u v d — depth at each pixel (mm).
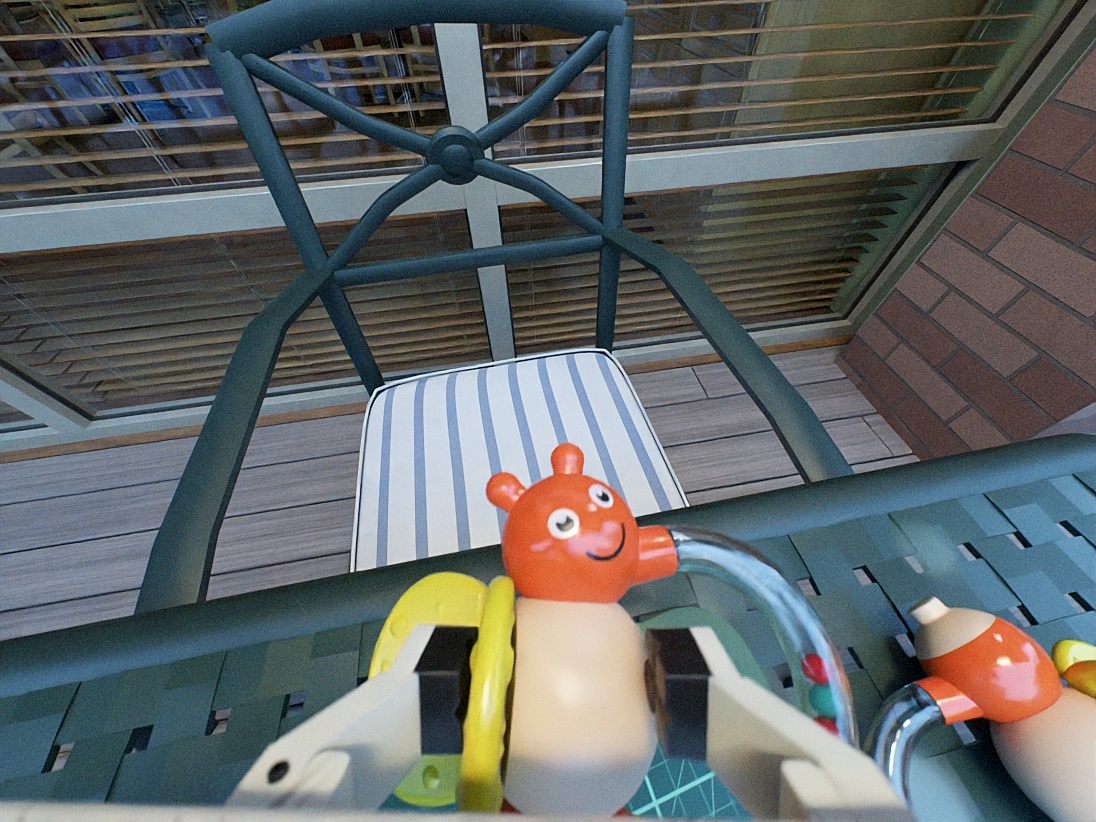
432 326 1217
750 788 67
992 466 255
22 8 4115
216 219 756
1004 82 911
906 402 1086
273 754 58
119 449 1134
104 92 2737
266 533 973
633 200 2025
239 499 1031
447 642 85
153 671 194
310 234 509
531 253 584
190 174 811
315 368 1272
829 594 210
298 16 395
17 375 978
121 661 195
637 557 110
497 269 944
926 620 178
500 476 120
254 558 935
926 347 1014
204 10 4461
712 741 74
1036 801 147
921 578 215
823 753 58
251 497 1034
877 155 884
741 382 400
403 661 79
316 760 57
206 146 791
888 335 1109
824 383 1248
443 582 115
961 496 243
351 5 398
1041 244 776
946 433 997
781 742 61
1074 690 153
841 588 213
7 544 966
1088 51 683
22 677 192
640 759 85
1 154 1753
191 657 197
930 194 1051
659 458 561
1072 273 740
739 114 1049
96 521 1000
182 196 730
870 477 252
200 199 726
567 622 95
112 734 179
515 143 891
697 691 75
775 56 826
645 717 88
